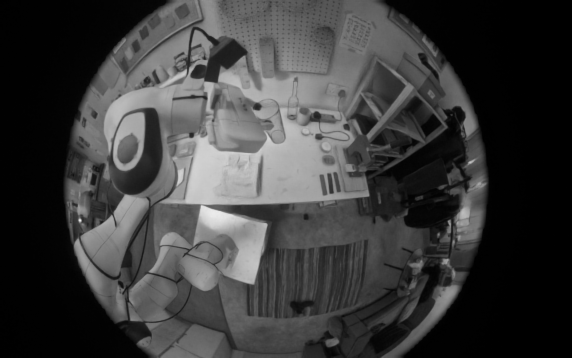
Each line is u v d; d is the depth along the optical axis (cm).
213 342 47.4
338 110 70.4
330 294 98.2
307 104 73.0
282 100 70.2
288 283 105.8
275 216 127.6
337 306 90.8
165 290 14.7
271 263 113.1
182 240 31.1
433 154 45.9
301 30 22.4
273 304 97.2
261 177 60.4
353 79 46.3
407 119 44.2
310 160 62.6
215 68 10.0
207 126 15.0
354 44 23.3
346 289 98.2
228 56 6.8
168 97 9.2
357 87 51.2
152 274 15.1
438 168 32.2
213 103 18.9
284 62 41.5
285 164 62.1
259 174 59.5
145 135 7.0
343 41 24.0
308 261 112.8
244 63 38.8
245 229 64.0
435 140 39.4
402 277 61.2
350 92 56.8
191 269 24.4
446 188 24.5
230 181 58.8
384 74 33.1
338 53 32.3
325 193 57.3
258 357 48.9
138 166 6.8
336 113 73.7
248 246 61.3
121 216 8.9
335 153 63.9
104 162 62.2
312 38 26.0
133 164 6.4
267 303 97.6
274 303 97.6
